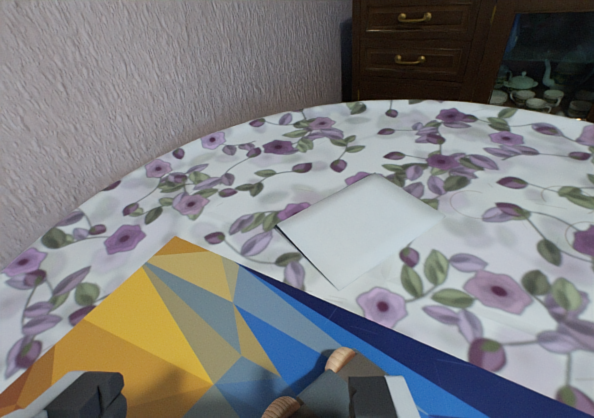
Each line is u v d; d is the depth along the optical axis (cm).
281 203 54.6
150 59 69.3
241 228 51.1
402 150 62.5
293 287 40.9
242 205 55.5
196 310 40.1
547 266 39.1
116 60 63.2
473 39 104.9
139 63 67.4
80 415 7.8
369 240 45.2
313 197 54.8
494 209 47.5
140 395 33.1
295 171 61.5
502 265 40.0
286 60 112.6
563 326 33.5
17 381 35.9
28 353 38.7
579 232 42.4
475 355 32.4
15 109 51.7
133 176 65.6
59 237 54.0
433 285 39.0
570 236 42.1
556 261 39.5
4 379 36.5
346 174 58.7
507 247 42.0
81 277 47.2
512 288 37.5
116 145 67.6
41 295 45.4
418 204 49.7
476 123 66.8
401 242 44.4
